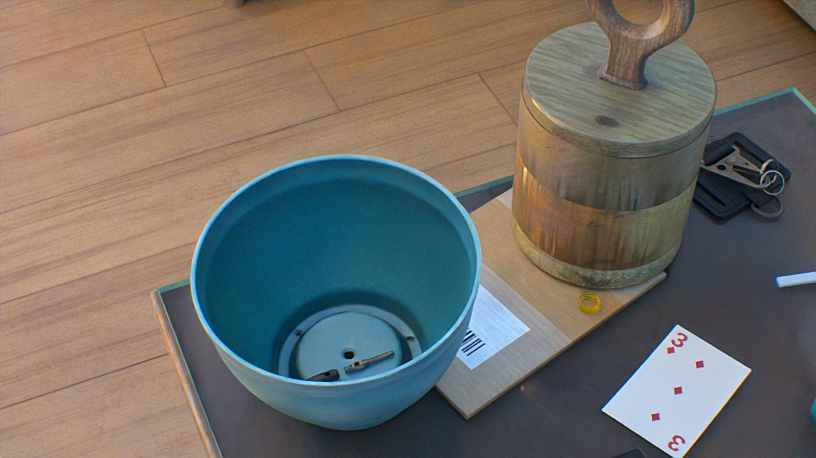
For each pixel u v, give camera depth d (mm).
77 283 1342
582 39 716
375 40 1662
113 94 1578
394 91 1584
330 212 705
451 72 1614
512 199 767
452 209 657
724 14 1720
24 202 1433
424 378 610
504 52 1646
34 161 1485
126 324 1301
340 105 1563
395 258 715
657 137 654
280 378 580
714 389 700
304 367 691
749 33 1688
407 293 716
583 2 1733
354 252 720
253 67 1618
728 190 815
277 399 606
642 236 712
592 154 662
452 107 1562
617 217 695
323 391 582
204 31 1676
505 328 728
